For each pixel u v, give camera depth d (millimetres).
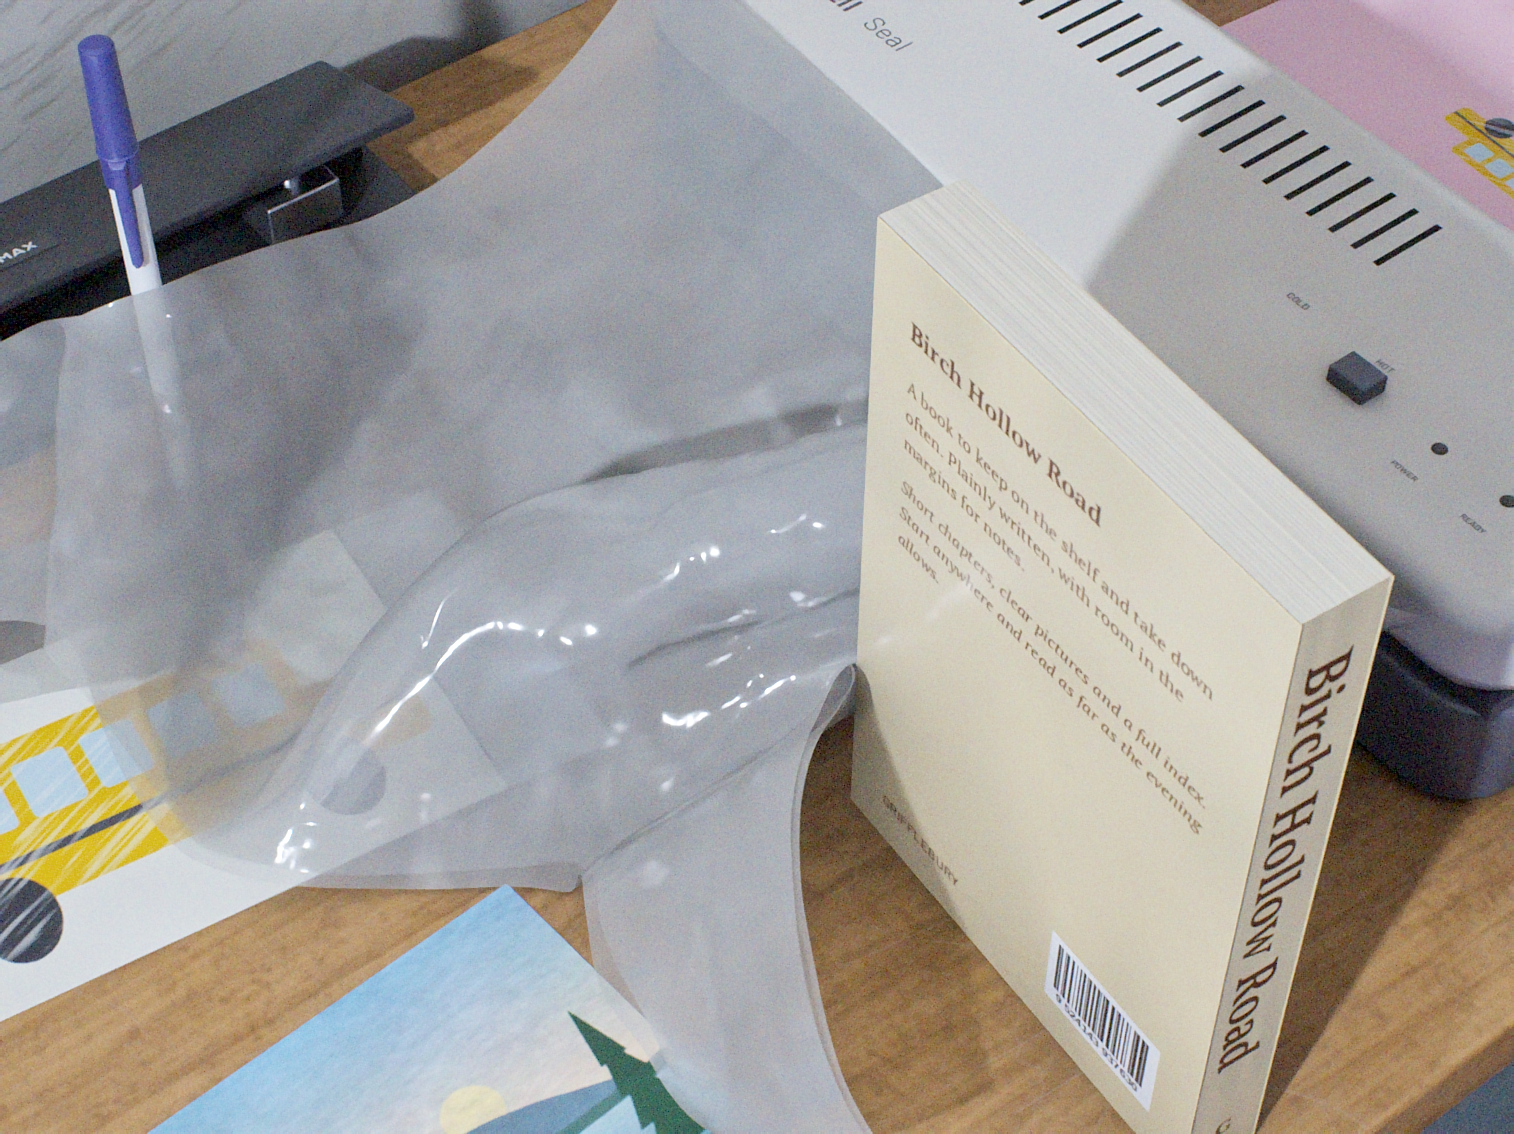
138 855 705
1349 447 699
